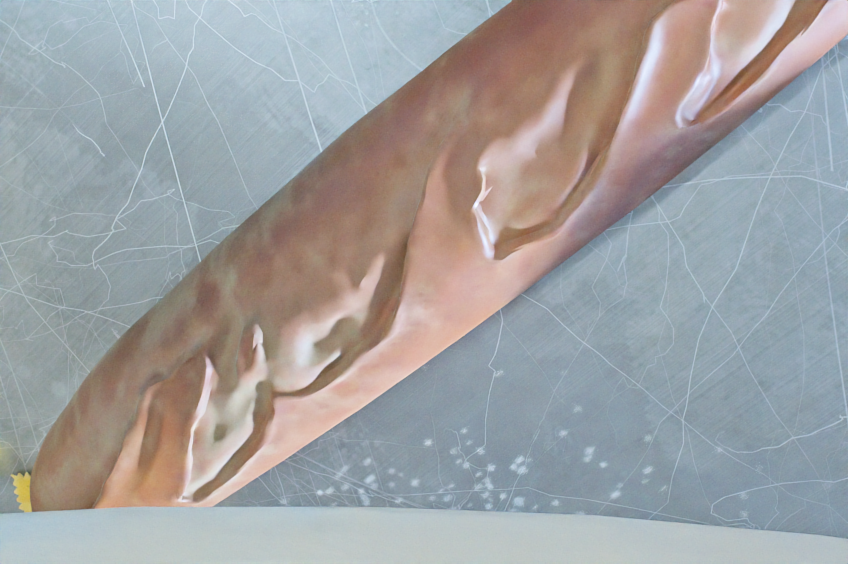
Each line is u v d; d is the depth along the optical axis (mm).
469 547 69
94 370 482
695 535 71
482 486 483
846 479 447
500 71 397
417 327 431
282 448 465
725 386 447
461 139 404
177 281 486
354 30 438
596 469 469
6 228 497
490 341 463
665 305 443
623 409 459
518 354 462
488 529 70
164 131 467
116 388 471
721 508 462
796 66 384
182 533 70
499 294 426
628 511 471
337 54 442
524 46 394
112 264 491
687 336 444
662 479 464
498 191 408
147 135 470
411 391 477
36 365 514
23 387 519
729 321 439
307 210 429
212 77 456
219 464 469
